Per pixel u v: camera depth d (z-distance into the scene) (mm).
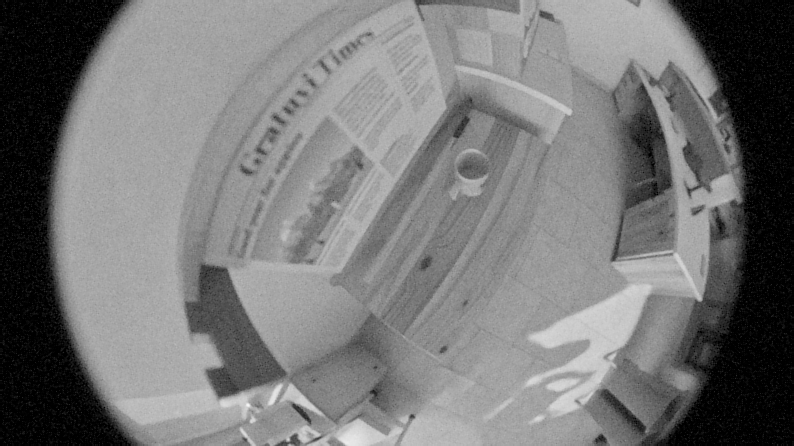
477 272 511
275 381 91
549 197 1076
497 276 488
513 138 551
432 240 577
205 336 73
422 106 285
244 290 312
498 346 976
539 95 399
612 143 826
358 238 339
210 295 112
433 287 544
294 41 82
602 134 890
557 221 1022
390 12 120
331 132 182
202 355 190
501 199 531
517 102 513
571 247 939
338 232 283
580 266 874
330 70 133
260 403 594
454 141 573
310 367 792
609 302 655
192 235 87
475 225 543
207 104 115
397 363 1173
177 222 137
